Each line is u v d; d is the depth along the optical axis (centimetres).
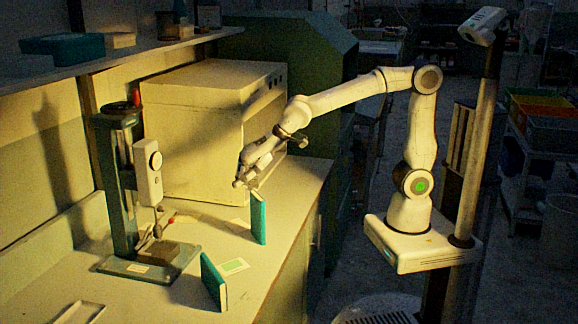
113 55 127.6
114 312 119.2
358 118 295.0
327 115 227.2
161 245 140.6
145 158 124.0
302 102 136.8
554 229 270.7
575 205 283.6
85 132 152.2
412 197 152.5
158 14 155.2
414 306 203.8
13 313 118.2
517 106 339.8
